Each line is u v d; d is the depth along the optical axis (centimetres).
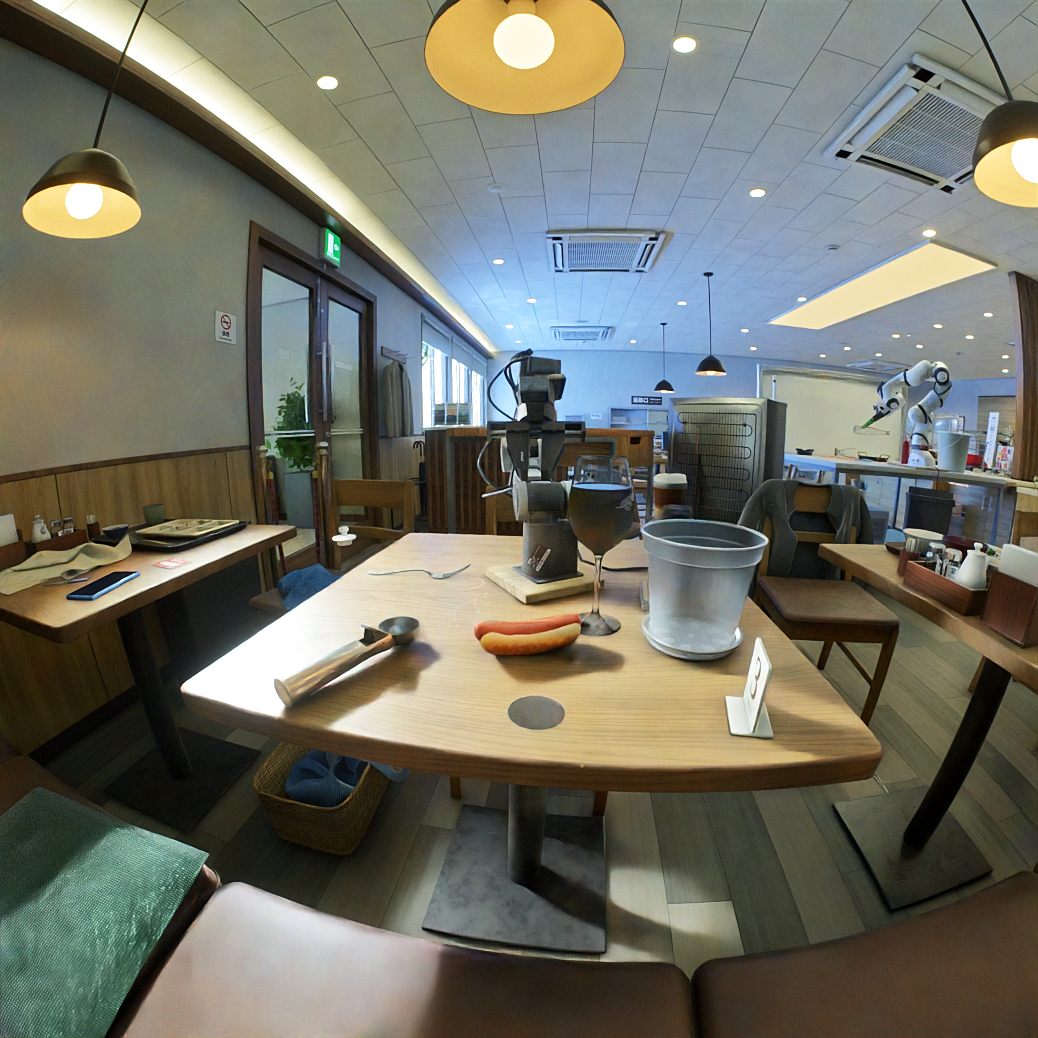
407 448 445.0
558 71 54.2
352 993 29.7
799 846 79.1
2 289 75.3
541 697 40.7
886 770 94.5
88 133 83.0
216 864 78.6
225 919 35.9
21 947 18.4
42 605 56.1
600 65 49.4
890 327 408.0
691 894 73.5
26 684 92.6
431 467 395.6
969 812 66.6
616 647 50.1
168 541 100.1
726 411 190.2
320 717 37.0
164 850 40.9
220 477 190.6
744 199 217.4
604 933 66.2
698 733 33.5
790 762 28.2
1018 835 50.0
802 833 82.7
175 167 128.4
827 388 308.4
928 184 131.2
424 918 71.2
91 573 74.6
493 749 33.5
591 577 70.3
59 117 68.6
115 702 127.9
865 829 75.8
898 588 62.1
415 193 240.0
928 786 80.8
